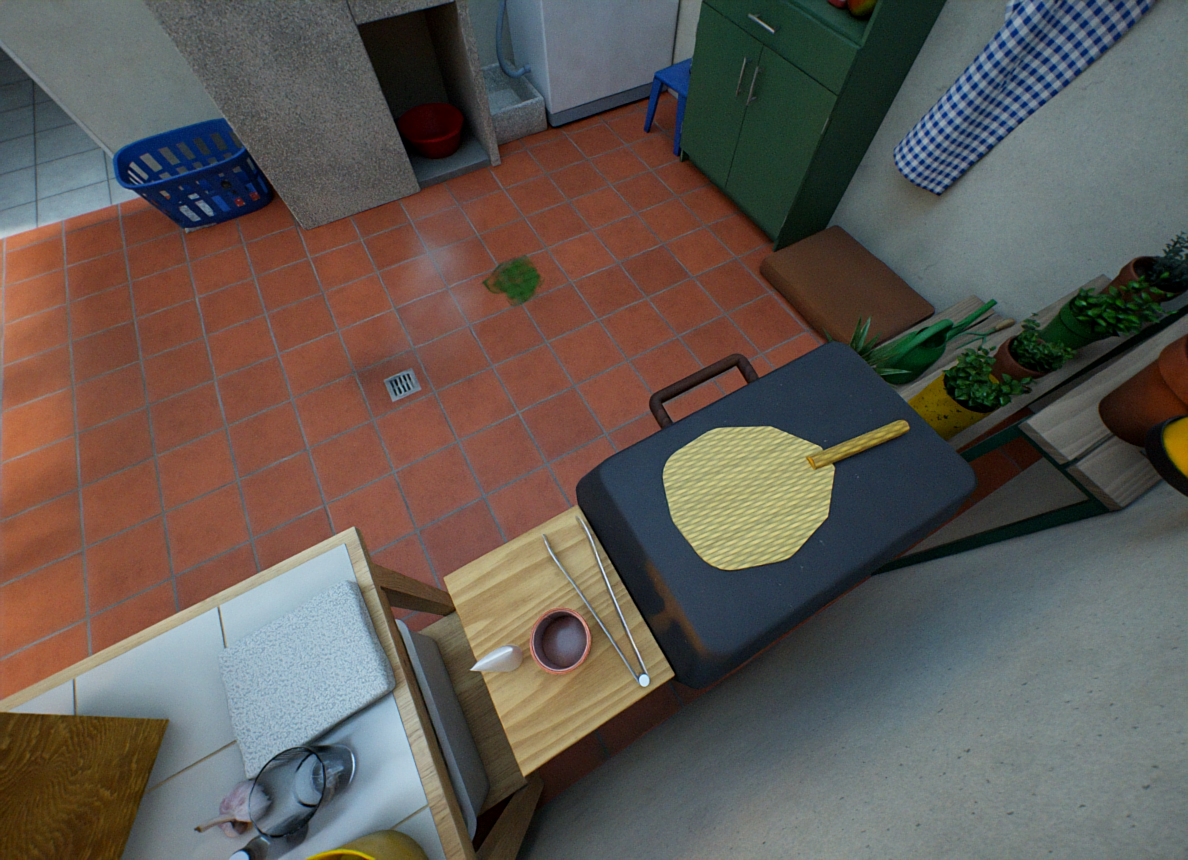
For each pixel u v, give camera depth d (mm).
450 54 2102
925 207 1705
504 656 533
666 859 558
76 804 498
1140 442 761
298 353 1814
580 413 1693
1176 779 284
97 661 646
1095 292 1298
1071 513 815
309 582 692
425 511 1525
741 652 548
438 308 1918
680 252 2066
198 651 650
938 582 960
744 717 885
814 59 1488
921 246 1783
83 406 1705
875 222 1904
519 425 1670
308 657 610
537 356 1808
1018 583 710
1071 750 352
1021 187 1430
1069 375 1172
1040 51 1241
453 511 1525
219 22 1481
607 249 2074
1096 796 305
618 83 2436
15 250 2069
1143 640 420
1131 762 313
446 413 1693
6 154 2382
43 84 1774
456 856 552
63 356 1807
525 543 716
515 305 1926
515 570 698
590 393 1732
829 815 452
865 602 1170
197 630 662
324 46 1653
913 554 1232
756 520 594
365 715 615
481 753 1085
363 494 1552
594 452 1622
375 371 1776
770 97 1697
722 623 545
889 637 825
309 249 2073
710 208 2198
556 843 846
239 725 577
